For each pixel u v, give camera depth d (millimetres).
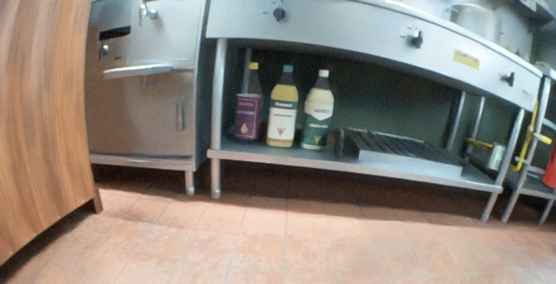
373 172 971
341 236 892
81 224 682
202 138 940
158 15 633
